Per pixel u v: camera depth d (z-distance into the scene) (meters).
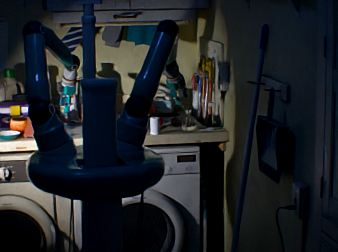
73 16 4.321
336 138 2.902
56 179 3.352
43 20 4.617
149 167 3.433
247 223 3.997
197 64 4.799
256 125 3.553
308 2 3.127
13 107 4.248
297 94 3.288
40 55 3.609
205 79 4.511
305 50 3.183
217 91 4.357
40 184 3.405
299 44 3.241
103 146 3.410
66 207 4.173
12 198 4.084
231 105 4.178
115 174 3.347
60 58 3.821
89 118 3.383
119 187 3.356
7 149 4.047
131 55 4.738
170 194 4.259
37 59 3.598
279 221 3.552
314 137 3.135
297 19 3.248
